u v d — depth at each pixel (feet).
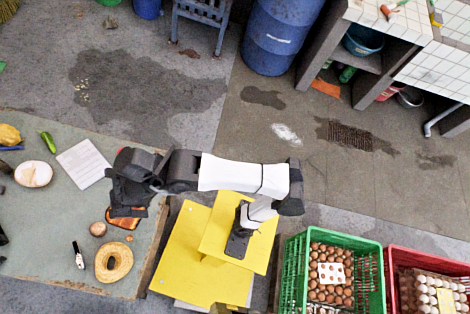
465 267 5.258
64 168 3.096
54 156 3.141
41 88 6.198
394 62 6.642
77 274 2.735
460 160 8.235
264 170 1.889
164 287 4.822
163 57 7.317
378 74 7.111
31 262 2.690
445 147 8.314
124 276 2.819
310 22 6.474
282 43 6.819
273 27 6.512
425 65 6.326
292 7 6.000
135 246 2.954
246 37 7.386
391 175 7.418
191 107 6.886
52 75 6.387
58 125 3.296
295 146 7.097
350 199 6.827
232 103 7.198
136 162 1.747
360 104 7.892
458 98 6.965
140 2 7.261
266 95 7.563
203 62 7.556
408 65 6.402
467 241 7.109
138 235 3.005
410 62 6.326
